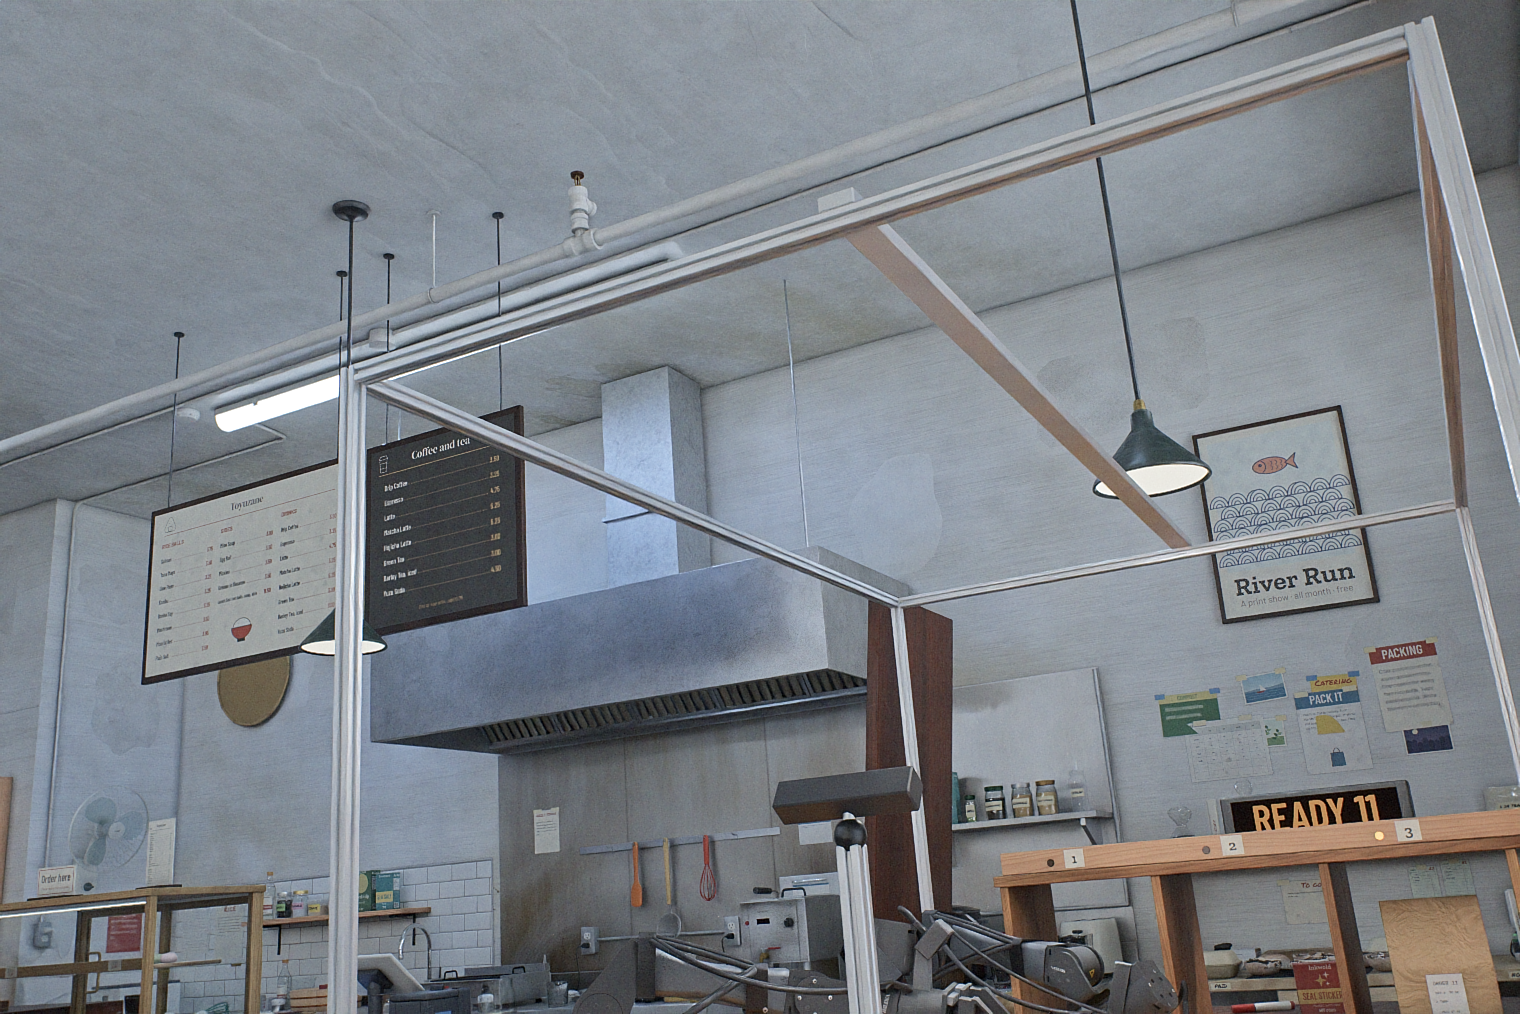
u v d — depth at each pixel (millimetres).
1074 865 2702
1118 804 4923
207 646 4789
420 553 4390
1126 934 4804
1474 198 938
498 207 4536
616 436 5993
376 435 6520
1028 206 4795
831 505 5781
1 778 6668
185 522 4999
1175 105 1060
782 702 5578
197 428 6264
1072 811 4988
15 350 5327
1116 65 3433
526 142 4168
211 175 4221
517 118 4040
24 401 5818
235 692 7290
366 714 6813
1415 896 4399
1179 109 1062
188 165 4158
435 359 1400
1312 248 5031
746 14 3651
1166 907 2620
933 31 3780
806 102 4072
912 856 3085
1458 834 2392
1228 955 4148
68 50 3591
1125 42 3897
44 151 4031
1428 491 4653
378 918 6475
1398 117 4399
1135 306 5317
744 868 5591
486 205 4517
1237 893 4663
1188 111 1053
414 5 3514
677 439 5891
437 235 4689
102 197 4299
